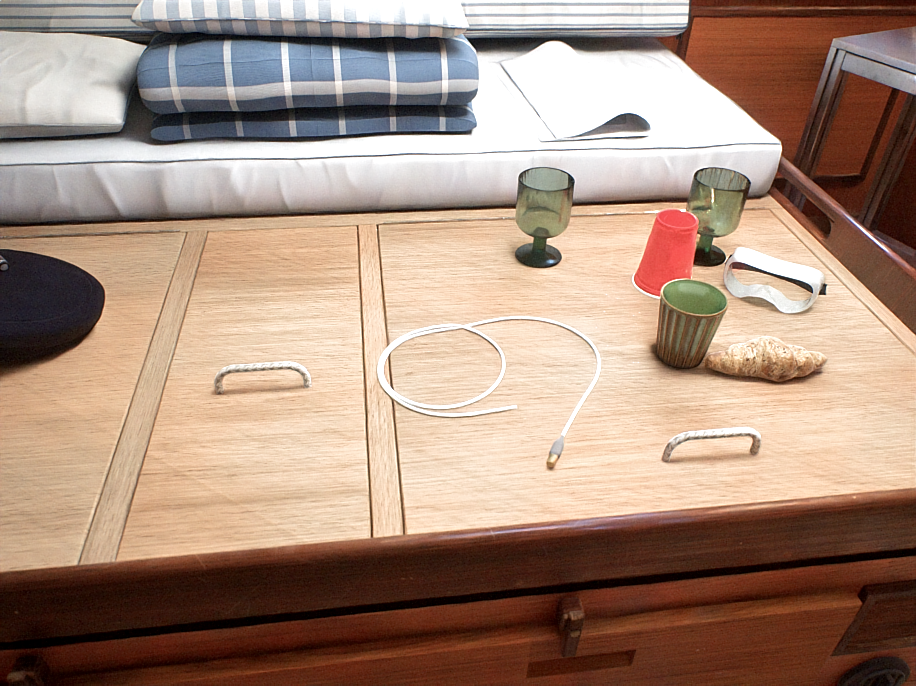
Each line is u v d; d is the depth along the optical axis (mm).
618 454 862
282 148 1255
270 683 732
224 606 680
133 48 1450
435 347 1014
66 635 674
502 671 780
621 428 897
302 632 723
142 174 1216
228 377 952
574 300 1118
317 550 660
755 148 1345
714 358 971
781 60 2016
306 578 671
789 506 717
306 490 805
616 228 1304
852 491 827
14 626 656
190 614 680
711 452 869
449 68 1230
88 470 818
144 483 806
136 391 924
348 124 1267
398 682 765
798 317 1099
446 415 901
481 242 1250
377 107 1295
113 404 904
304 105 1233
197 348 998
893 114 2179
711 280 1175
